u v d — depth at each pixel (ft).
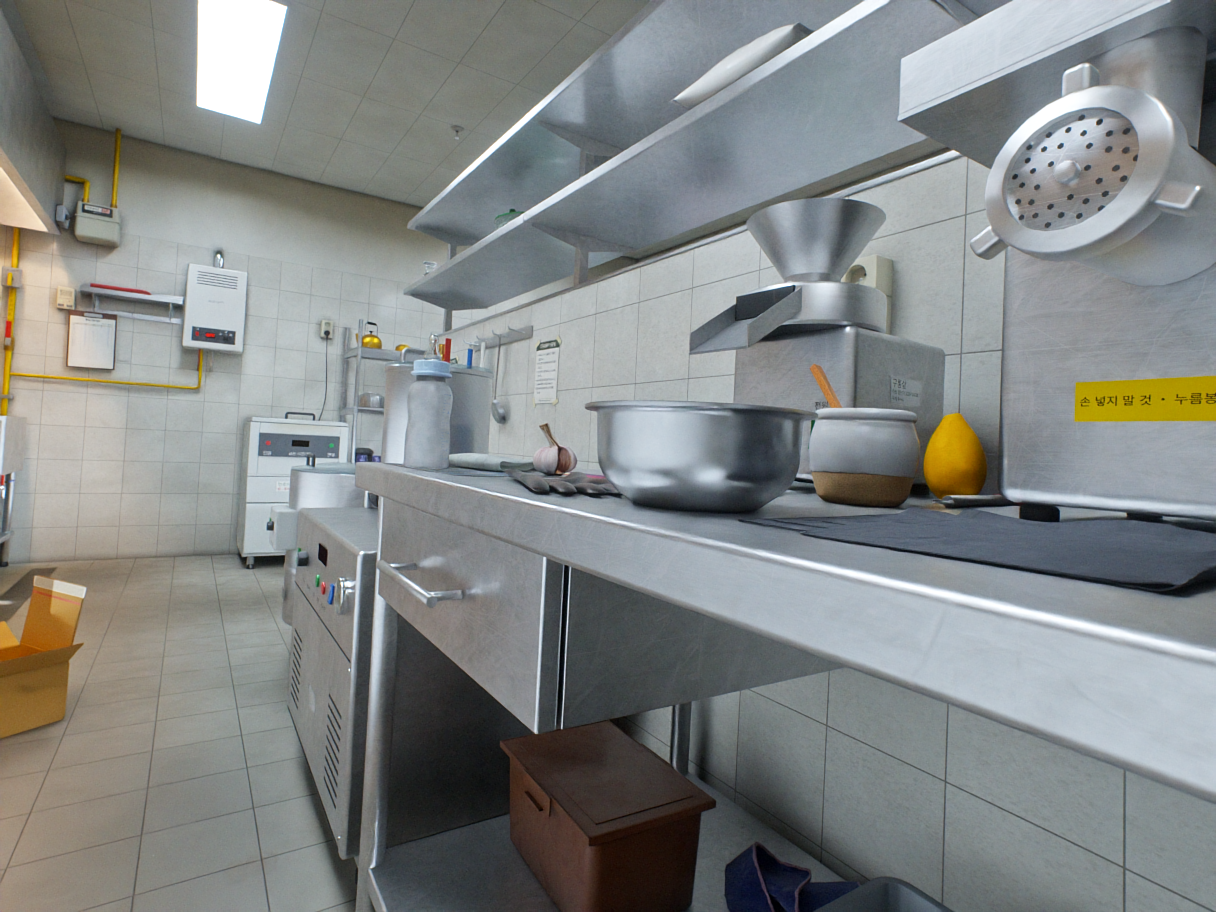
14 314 12.258
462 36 9.310
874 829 3.247
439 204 8.517
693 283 4.695
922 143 11.722
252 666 7.538
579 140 6.389
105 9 9.199
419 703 3.863
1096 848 2.482
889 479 1.929
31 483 12.390
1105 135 1.190
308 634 4.909
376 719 3.177
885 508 1.926
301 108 11.633
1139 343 1.518
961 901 2.881
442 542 2.401
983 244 1.364
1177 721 0.556
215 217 13.974
